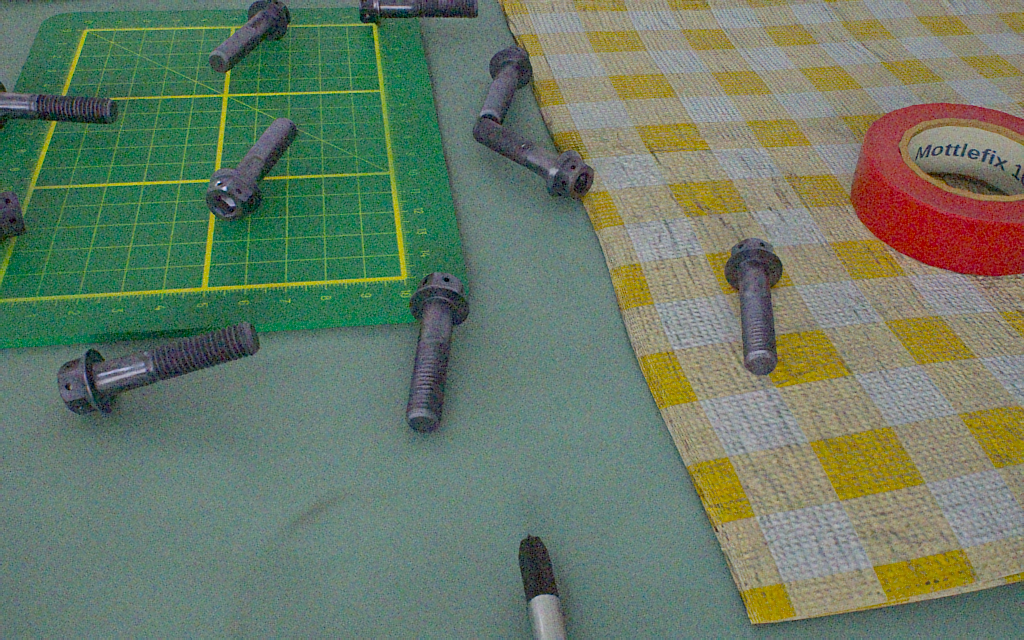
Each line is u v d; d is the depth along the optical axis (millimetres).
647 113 345
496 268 282
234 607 198
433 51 376
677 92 357
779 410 242
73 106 309
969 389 250
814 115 350
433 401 232
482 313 267
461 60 372
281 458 227
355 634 195
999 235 276
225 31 374
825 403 244
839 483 225
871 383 250
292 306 261
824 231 299
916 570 209
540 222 299
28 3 389
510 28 392
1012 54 392
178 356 229
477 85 359
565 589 205
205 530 211
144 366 228
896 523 218
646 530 217
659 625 200
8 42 365
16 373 242
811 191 314
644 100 352
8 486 217
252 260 274
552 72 365
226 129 323
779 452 232
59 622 194
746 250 266
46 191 293
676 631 199
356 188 302
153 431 231
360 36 376
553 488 225
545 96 352
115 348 250
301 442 231
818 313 270
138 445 228
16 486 217
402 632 196
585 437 236
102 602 198
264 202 295
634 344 260
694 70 370
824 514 219
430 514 218
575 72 366
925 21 412
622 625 200
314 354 252
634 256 286
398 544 211
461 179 314
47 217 284
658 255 287
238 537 211
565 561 210
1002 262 282
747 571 208
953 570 209
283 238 282
